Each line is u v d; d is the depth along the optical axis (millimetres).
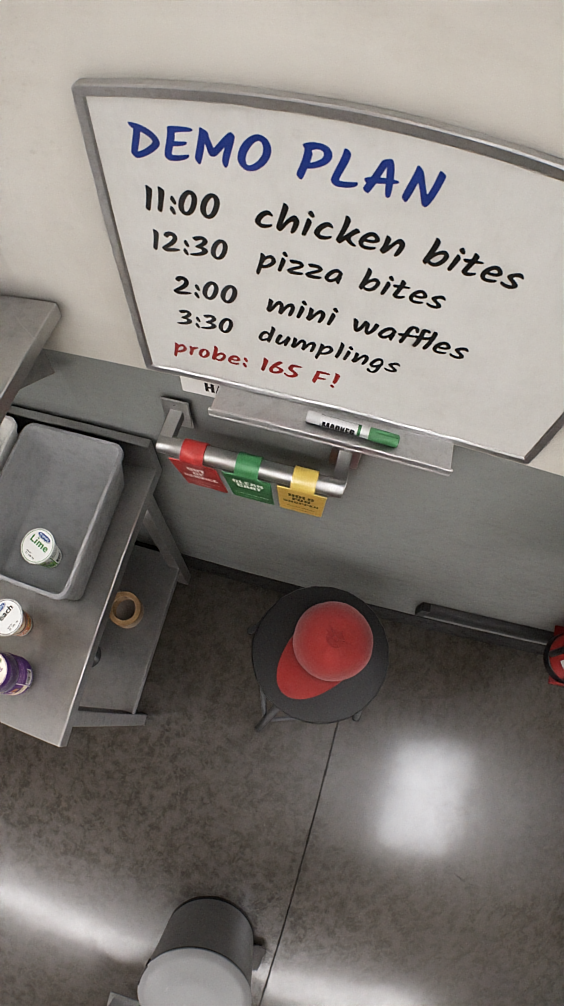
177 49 357
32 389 996
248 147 424
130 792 1629
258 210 489
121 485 1086
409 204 439
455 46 307
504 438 723
